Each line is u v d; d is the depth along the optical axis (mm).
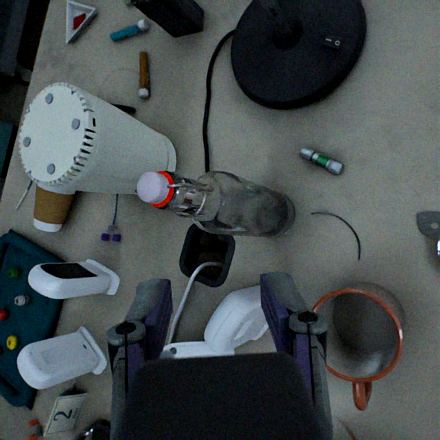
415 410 386
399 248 405
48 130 427
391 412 397
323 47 438
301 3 454
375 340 404
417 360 389
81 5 669
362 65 438
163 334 132
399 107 416
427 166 398
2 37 1859
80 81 674
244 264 492
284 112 481
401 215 406
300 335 108
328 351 367
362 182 428
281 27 433
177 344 408
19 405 655
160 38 591
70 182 421
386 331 399
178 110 563
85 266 591
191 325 523
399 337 313
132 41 620
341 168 435
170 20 522
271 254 475
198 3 560
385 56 427
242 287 490
